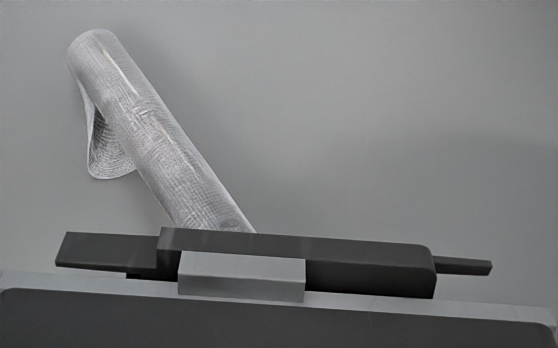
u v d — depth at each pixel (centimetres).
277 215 28.9
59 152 29.2
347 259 14.9
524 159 29.8
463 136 30.0
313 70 30.4
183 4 31.0
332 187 29.2
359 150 29.7
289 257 14.9
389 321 14.3
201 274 14.3
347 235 28.8
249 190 29.1
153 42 30.5
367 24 31.0
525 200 29.4
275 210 28.9
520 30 31.2
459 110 30.3
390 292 15.2
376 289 15.2
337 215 29.0
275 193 29.1
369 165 29.5
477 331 14.2
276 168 29.4
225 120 29.8
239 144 29.5
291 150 29.6
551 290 28.6
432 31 31.1
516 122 30.2
